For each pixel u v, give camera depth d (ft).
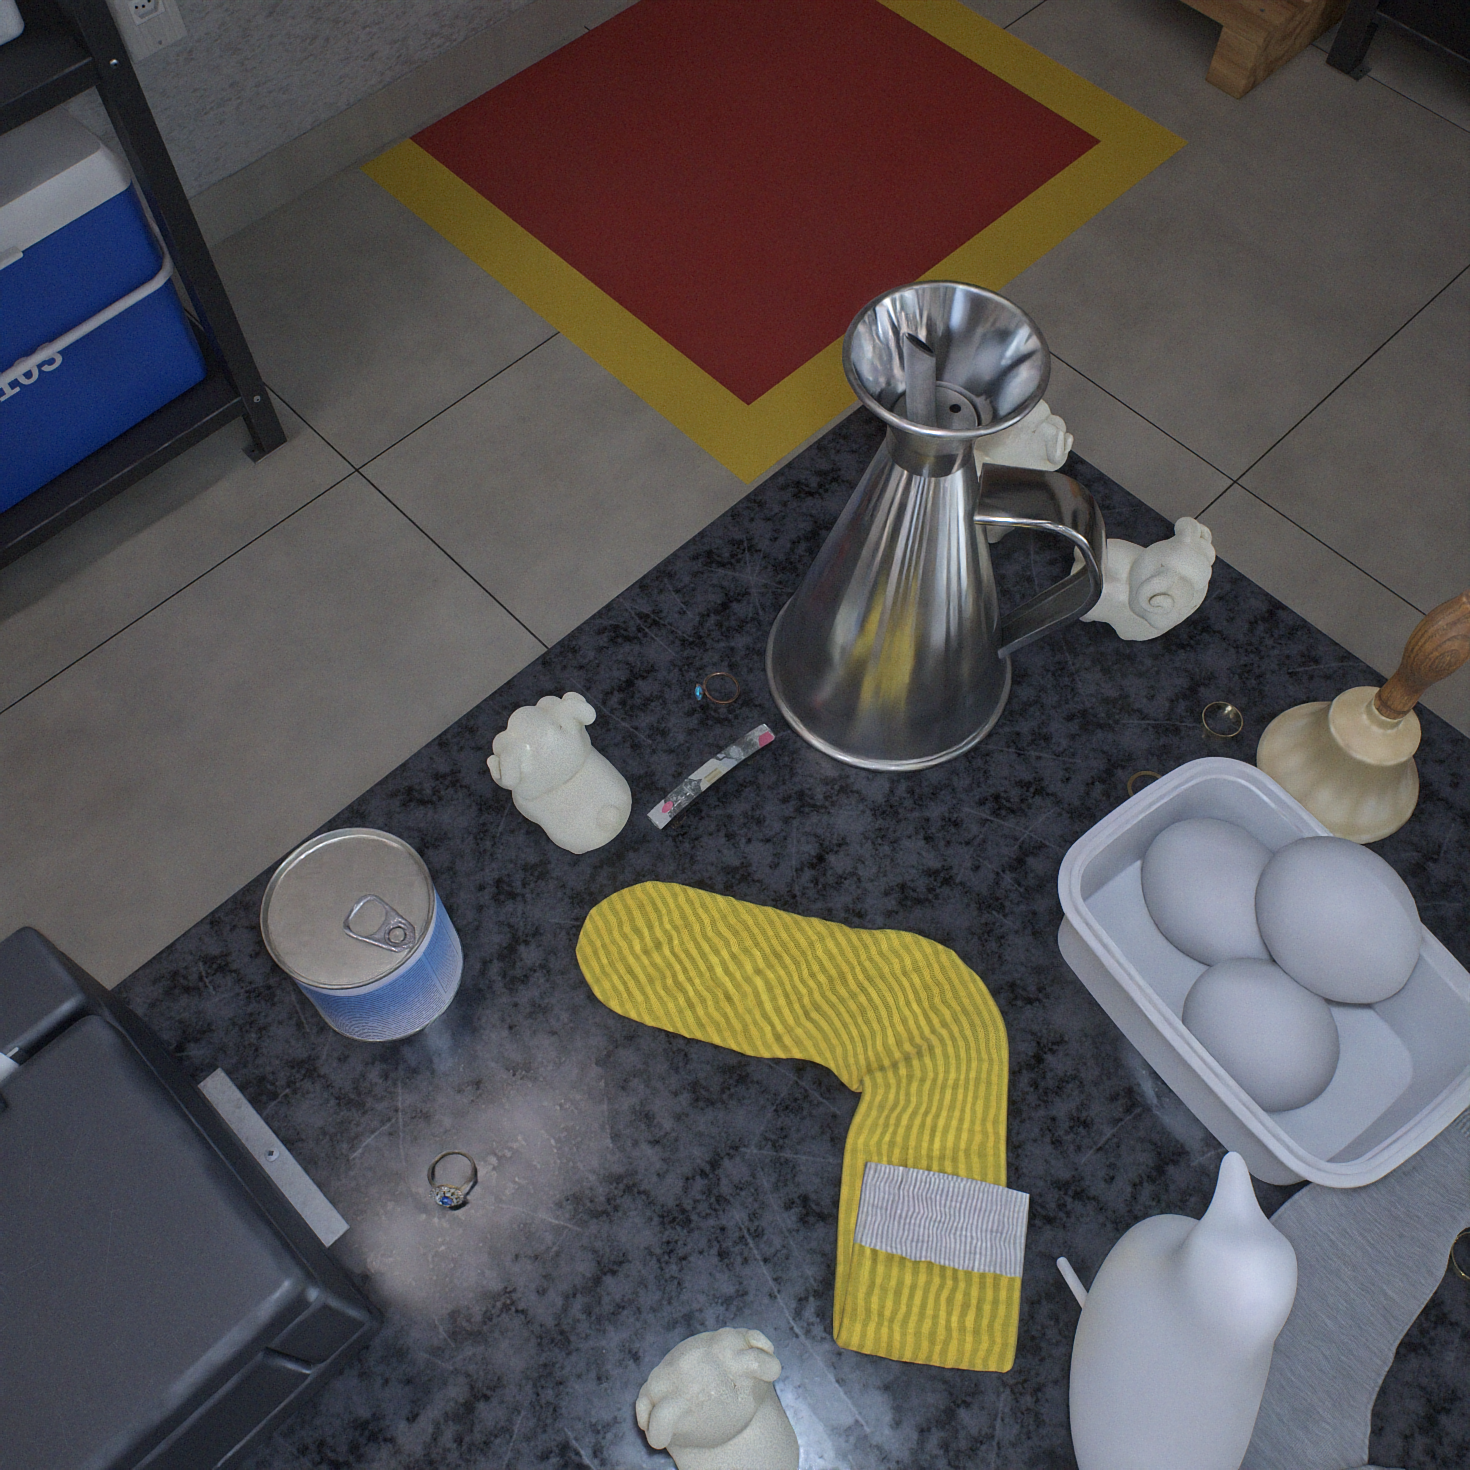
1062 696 2.505
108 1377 1.571
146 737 5.801
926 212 7.277
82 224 5.255
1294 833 2.175
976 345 1.941
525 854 2.355
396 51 7.188
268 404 6.284
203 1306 1.607
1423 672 2.089
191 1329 1.595
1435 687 5.952
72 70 4.693
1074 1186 2.106
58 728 5.819
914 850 2.363
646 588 2.609
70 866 5.529
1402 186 7.392
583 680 2.515
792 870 2.344
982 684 2.366
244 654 5.993
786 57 7.849
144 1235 1.643
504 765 2.184
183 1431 1.644
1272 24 7.386
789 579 2.620
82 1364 1.578
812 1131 2.142
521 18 7.603
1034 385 1.837
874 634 2.212
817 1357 1.993
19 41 4.746
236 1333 1.596
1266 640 2.564
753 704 2.494
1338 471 6.495
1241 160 7.478
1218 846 2.152
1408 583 6.202
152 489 6.404
